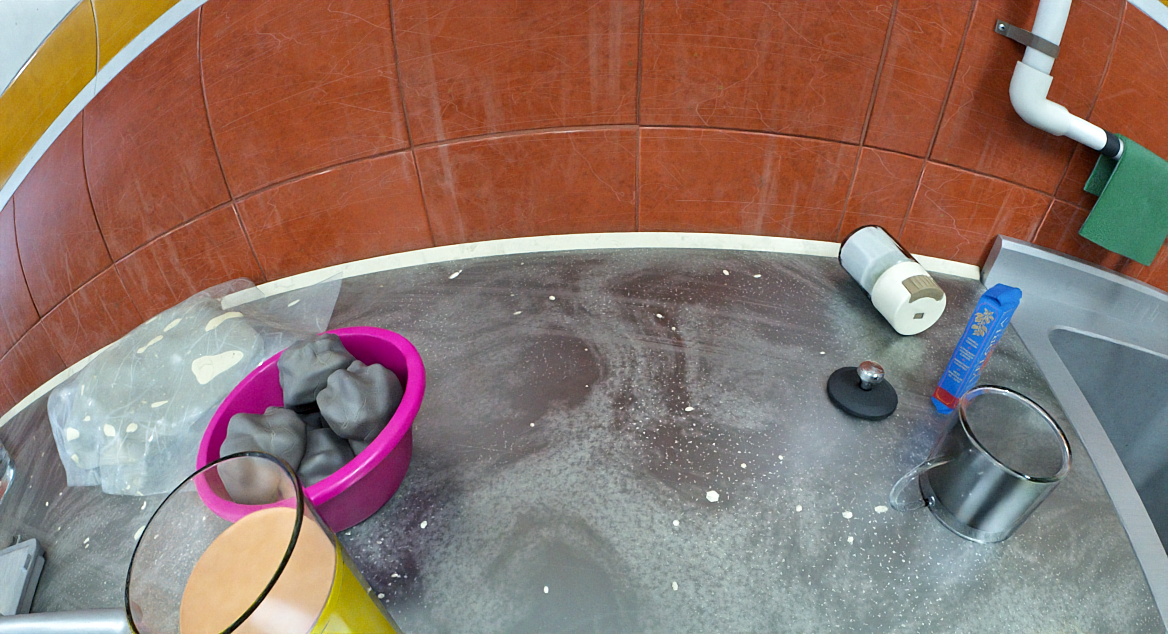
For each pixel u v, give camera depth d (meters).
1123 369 0.561
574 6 0.273
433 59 0.292
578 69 0.330
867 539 0.355
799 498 0.365
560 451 0.369
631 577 0.331
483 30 0.278
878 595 0.338
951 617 0.335
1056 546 0.369
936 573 0.348
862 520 0.362
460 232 0.460
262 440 0.260
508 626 0.312
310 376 0.286
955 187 0.440
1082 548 0.371
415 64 0.292
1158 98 0.269
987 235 0.488
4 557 0.273
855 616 0.330
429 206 0.427
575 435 0.376
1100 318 0.541
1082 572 0.361
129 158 0.218
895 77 0.339
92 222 0.254
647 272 0.473
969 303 0.503
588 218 0.470
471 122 0.359
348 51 0.255
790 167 0.432
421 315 0.433
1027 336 0.490
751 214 0.479
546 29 0.290
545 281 0.460
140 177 0.253
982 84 0.329
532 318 0.434
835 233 0.500
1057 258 0.487
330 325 0.427
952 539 0.362
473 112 0.350
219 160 0.298
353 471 0.269
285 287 0.455
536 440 0.373
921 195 0.453
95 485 0.338
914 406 0.417
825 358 0.433
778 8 0.284
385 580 0.319
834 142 0.408
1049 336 0.521
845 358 0.436
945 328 0.475
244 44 0.185
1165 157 0.338
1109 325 0.537
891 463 0.387
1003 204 0.450
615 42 0.311
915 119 0.376
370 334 0.320
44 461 0.351
